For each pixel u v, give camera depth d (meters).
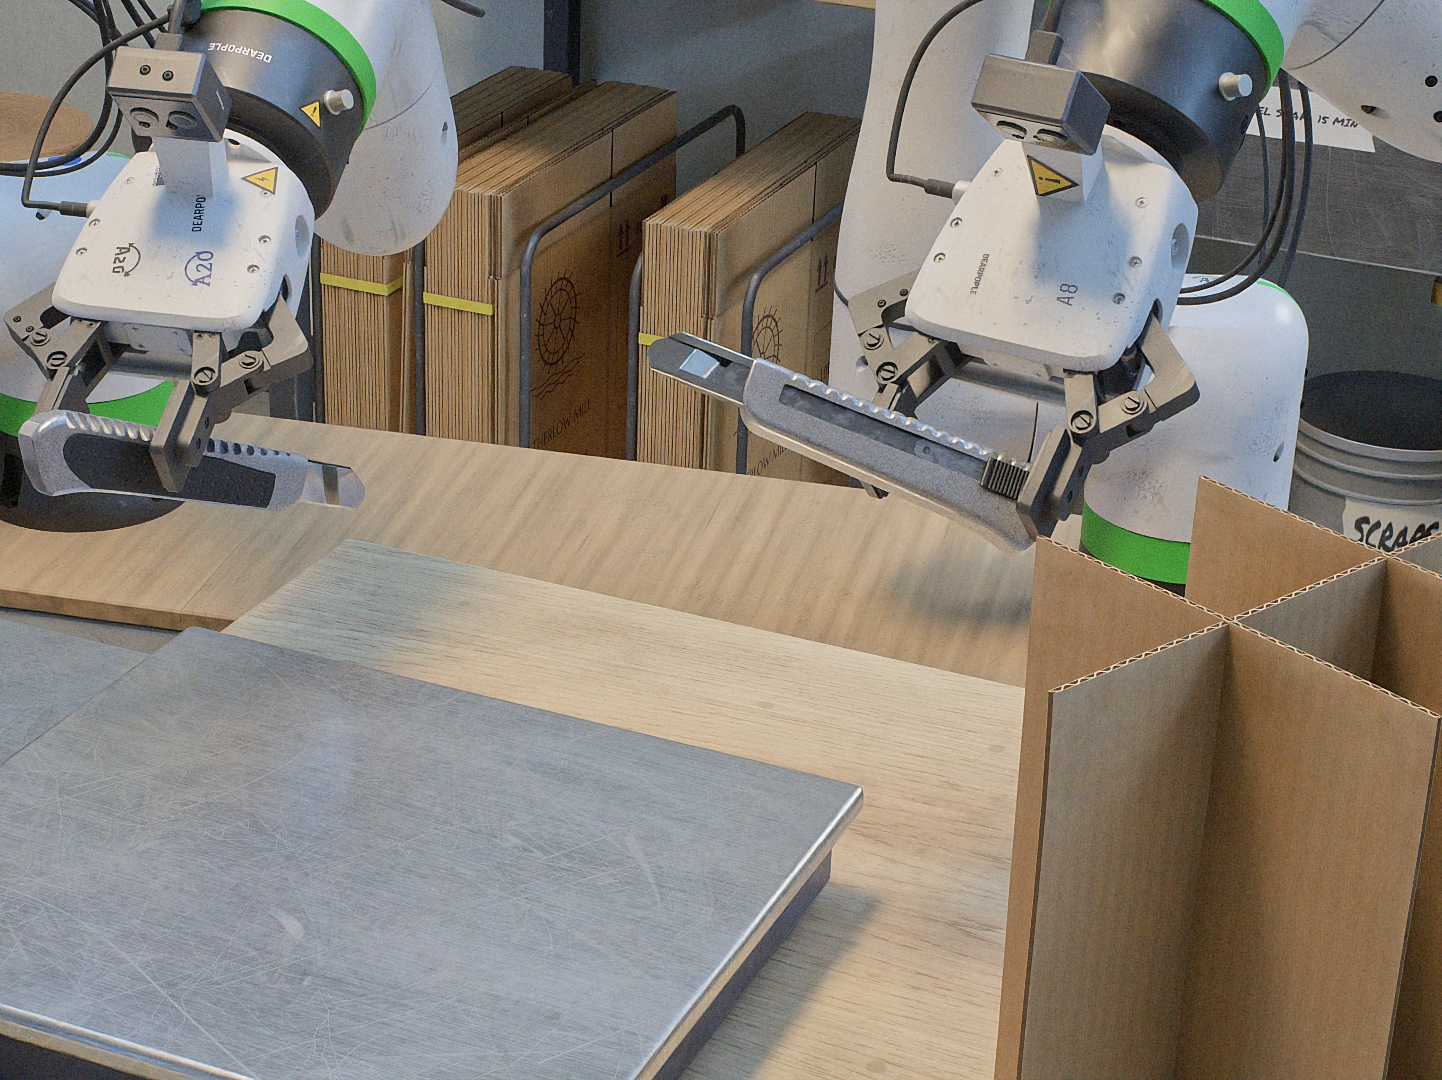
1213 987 1.021
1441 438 3.122
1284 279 1.963
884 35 1.754
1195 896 1.016
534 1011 1.101
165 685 1.329
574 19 3.603
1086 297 1.179
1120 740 0.952
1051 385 1.215
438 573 1.575
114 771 1.256
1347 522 2.998
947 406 1.849
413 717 1.309
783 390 1.175
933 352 1.206
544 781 1.260
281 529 2.082
